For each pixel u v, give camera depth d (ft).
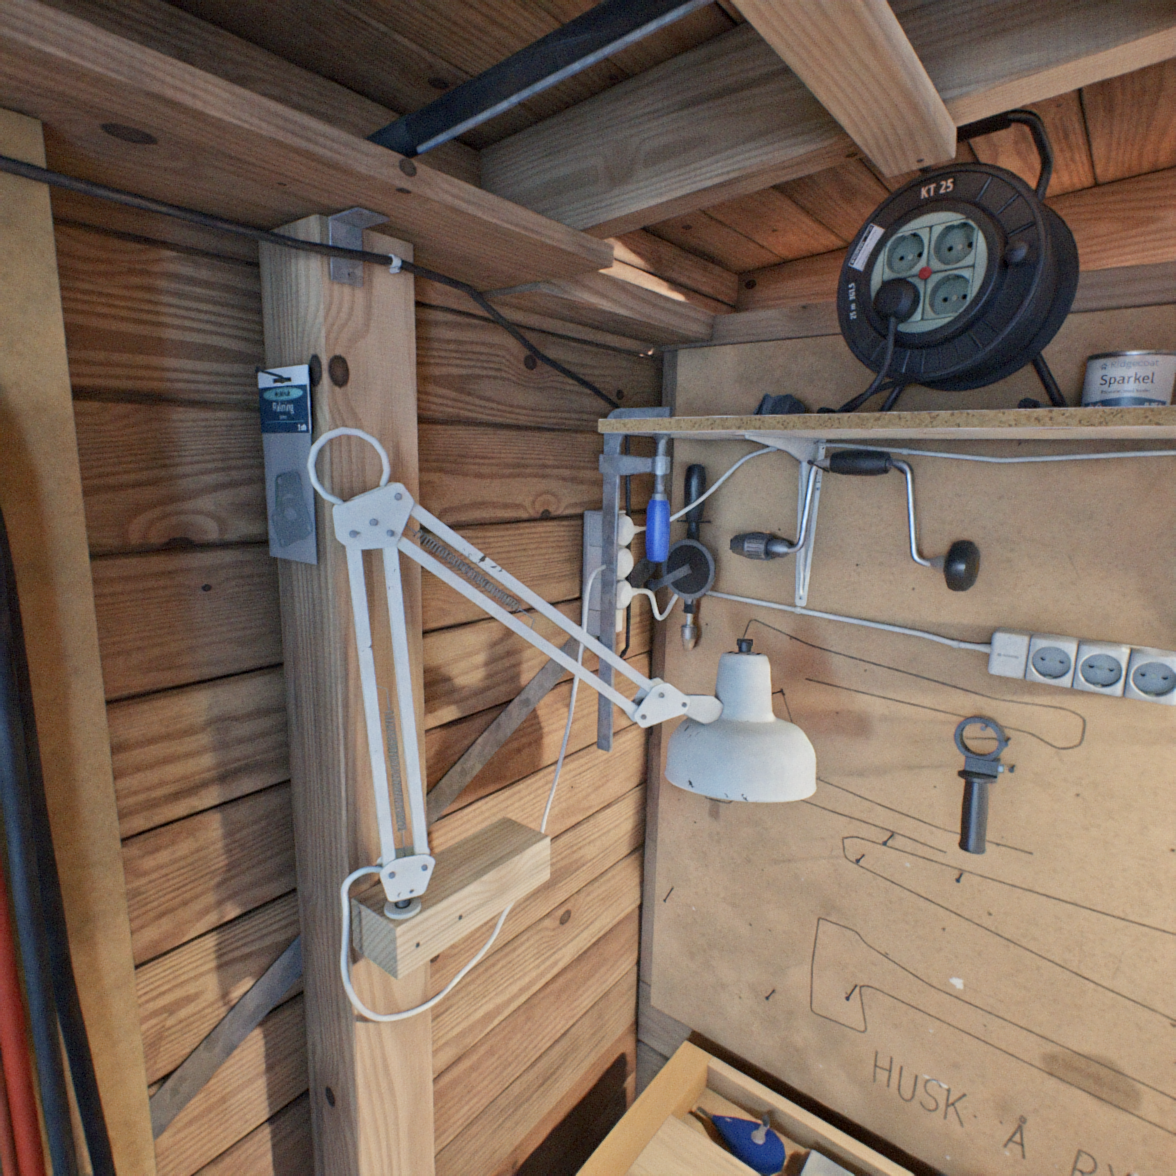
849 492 3.256
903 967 3.390
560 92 2.326
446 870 2.399
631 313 3.013
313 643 2.166
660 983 4.348
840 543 3.312
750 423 2.594
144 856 2.043
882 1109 3.554
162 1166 2.201
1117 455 2.617
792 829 3.659
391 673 2.258
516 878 2.508
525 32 2.019
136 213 1.822
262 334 2.118
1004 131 2.709
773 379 3.408
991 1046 3.189
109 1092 1.703
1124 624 2.687
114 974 1.677
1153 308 2.516
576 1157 4.181
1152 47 1.535
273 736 2.308
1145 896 2.758
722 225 3.563
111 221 1.783
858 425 2.359
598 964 4.101
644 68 2.210
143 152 1.517
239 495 2.125
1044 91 1.693
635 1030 4.562
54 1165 1.508
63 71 1.199
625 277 3.467
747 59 2.010
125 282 1.825
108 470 1.849
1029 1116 3.128
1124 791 2.756
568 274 2.441
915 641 3.162
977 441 2.909
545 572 3.278
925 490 3.055
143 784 2.013
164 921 2.112
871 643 3.284
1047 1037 3.041
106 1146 1.632
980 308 2.263
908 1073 3.445
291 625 2.234
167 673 2.027
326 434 1.856
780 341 3.362
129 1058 1.729
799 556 3.437
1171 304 2.498
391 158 1.649
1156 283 2.505
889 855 3.362
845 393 3.209
